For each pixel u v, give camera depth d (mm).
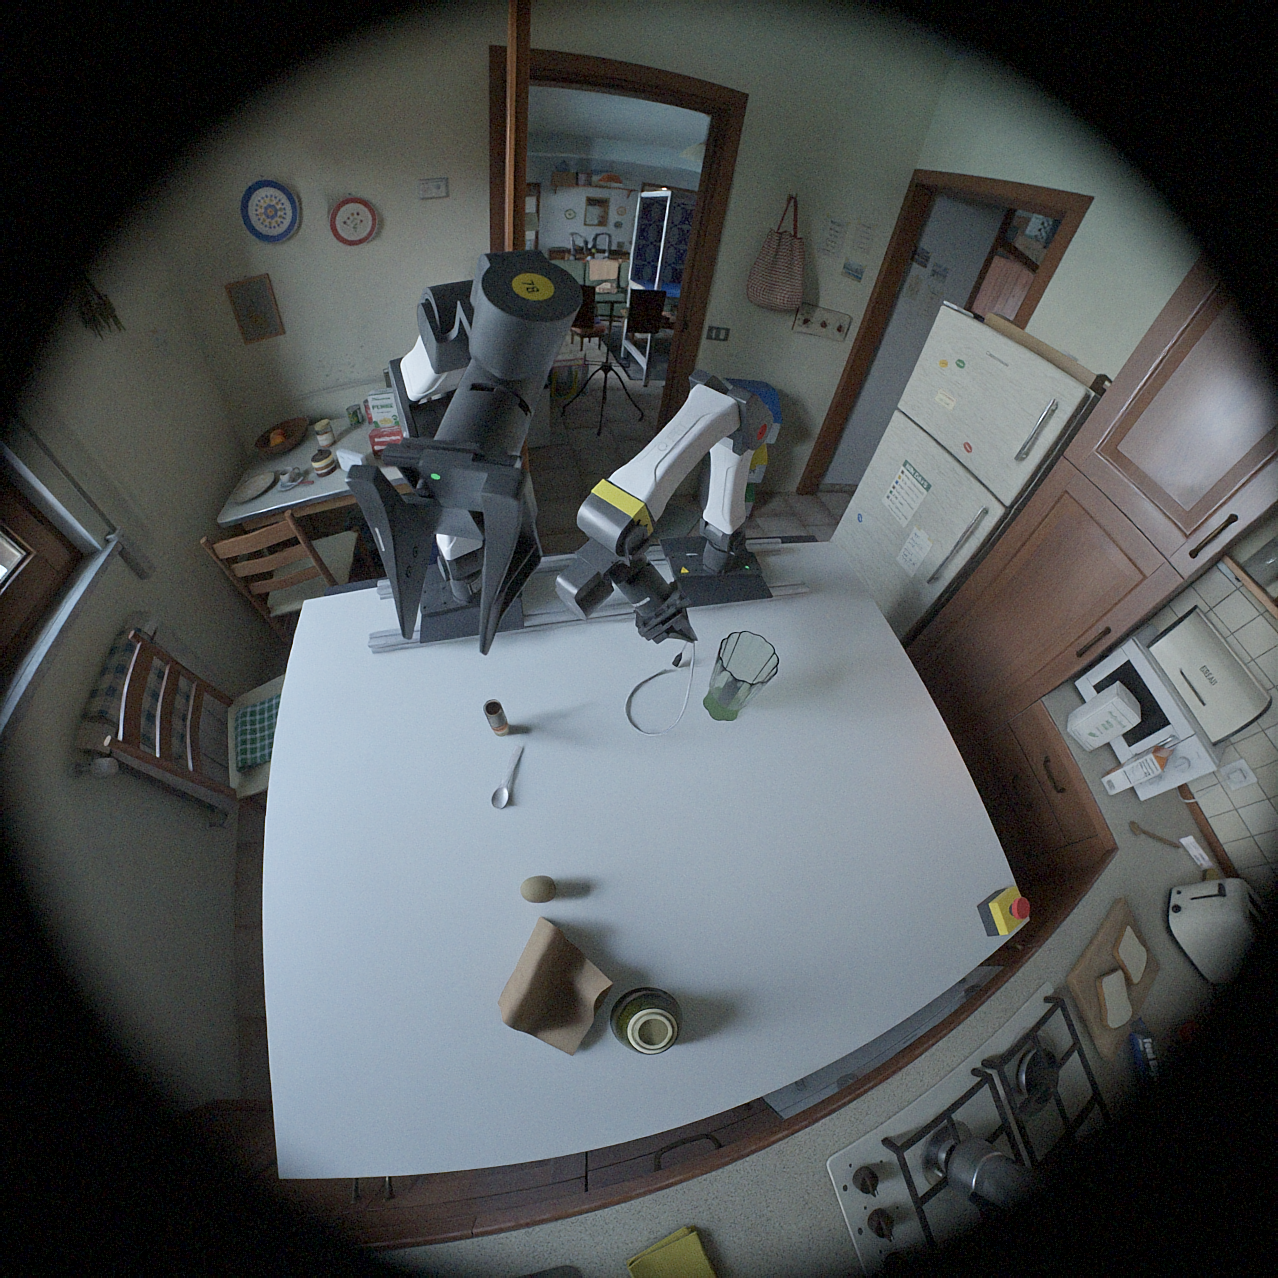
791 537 1074
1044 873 888
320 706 639
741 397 471
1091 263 715
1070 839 816
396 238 1054
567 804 621
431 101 699
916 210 1267
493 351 198
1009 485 914
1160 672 694
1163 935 501
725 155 1068
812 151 1070
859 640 891
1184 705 635
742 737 724
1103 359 817
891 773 709
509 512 206
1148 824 687
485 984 444
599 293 4798
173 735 833
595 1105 359
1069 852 813
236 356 1107
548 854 572
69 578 597
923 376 1087
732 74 799
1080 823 790
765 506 2706
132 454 760
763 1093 381
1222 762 635
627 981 475
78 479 574
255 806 947
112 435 670
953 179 992
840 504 2887
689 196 2254
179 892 752
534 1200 325
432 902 499
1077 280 783
